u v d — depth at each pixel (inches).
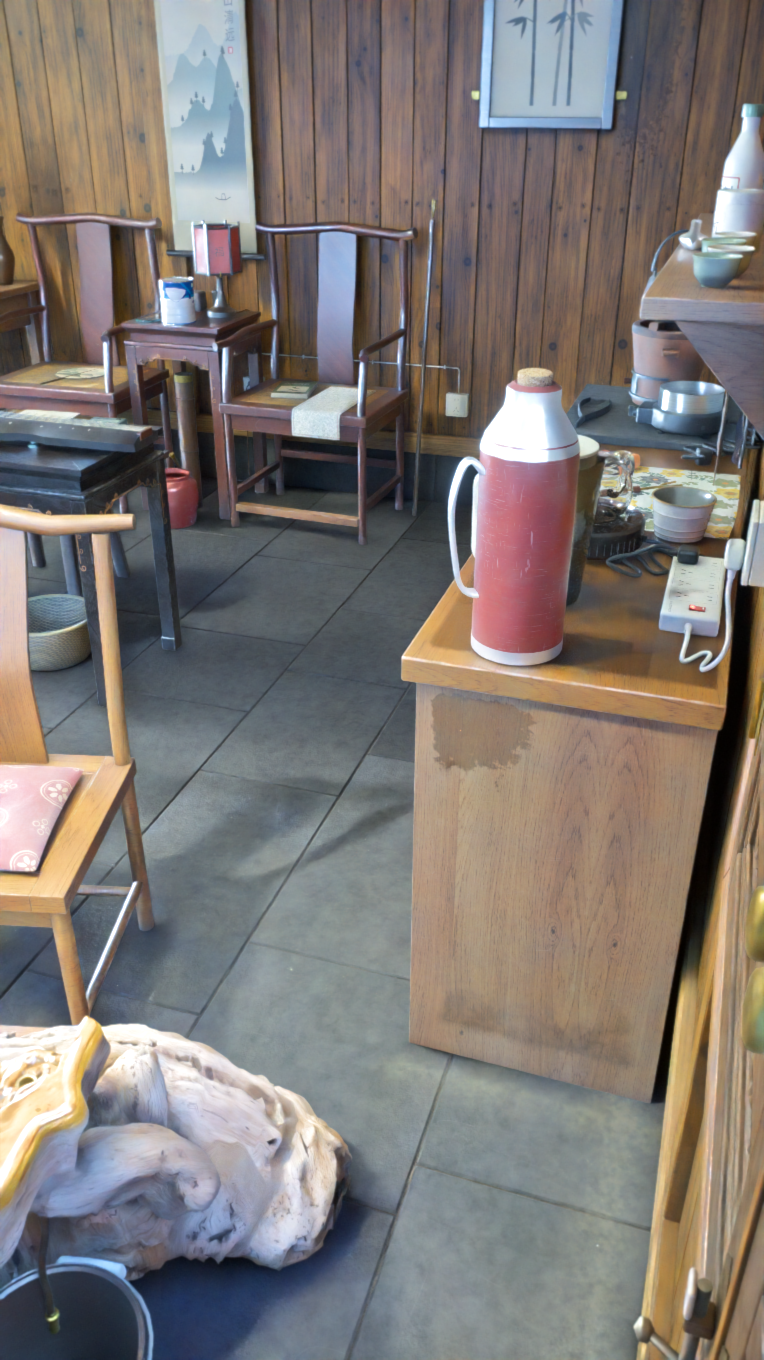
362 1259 60.77
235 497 162.92
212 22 151.10
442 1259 60.79
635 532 71.51
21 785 72.02
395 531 163.86
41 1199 46.26
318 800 100.69
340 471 178.82
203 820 97.81
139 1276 56.14
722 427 56.45
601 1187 64.84
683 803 59.06
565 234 151.11
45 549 156.78
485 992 70.25
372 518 168.94
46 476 104.78
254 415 154.80
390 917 86.28
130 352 159.98
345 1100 70.43
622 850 61.75
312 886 89.65
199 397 180.39
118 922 78.22
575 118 142.34
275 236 164.10
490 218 153.27
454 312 160.90
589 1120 69.11
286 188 160.30
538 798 61.91
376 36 147.09
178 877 90.61
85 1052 47.36
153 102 159.69
